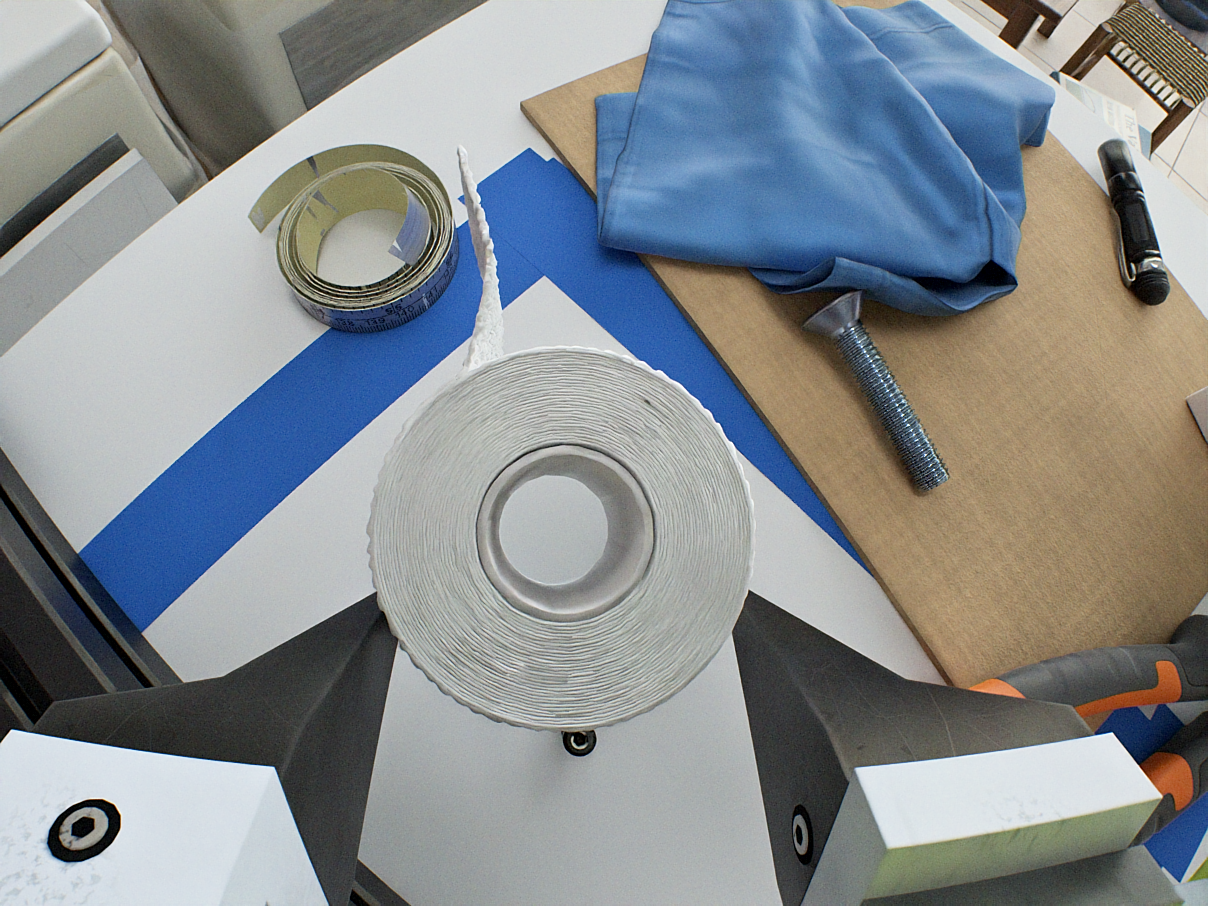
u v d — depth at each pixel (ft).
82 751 0.219
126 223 1.303
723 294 0.728
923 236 0.709
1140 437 0.713
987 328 0.742
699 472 0.365
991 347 0.734
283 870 0.224
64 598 0.500
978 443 0.694
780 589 0.646
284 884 0.223
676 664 0.353
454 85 0.821
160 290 0.704
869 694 0.289
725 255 0.709
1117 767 0.220
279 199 0.729
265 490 0.642
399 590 0.344
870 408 0.697
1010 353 0.734
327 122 0.792
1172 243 0.842
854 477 0.671
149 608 0.596
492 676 0.343
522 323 0.717
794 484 0.679
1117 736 0.612
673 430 0.367
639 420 0.365
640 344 0.717
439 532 0.349
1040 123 0.807
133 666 0.529
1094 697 0.546
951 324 0.739
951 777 0.225
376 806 0.559
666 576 0.357
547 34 0.862
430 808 0.562
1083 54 4.313
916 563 0.647
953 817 0.209
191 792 0.210
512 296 0.726
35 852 0.177
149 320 0.692
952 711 0.270
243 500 0.637
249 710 0.264
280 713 0.264
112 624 0.543
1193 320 0.780
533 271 0.738
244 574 0.615
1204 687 0.555
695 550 0.360
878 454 0.681
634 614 0.353
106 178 1.226
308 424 0.666
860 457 0.679
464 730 0.586
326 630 0.351
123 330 0.686
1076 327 0.755
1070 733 0.249
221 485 0.640
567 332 0.717
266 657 0.315
